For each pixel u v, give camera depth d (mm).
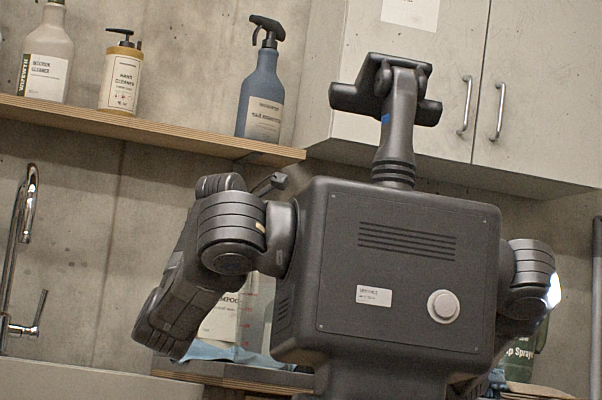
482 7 2844
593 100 2905
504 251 2044
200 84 2925
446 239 1956
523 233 3126
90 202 2833
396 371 1913
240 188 2449
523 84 2858
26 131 2806
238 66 2953
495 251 1975
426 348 1913
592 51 2913
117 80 2748
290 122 2979
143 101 2884
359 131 2739
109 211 2844
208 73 2932
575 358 3140
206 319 2695
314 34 2945
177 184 2892
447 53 2811
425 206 1960
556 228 3152
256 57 2967
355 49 2751
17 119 2784
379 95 2081
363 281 1909
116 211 2848
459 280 1947
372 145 2748
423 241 1946
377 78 2090
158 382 2178
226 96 2940
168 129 2721
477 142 2815
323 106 2799
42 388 2124
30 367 2120
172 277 2127
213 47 2940
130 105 2756
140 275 2852
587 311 3159
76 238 2819
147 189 2872
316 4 2968
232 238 1929
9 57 2807
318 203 1920
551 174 2860
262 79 2840
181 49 2918
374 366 1905
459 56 2819
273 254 1953
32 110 2657
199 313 2119
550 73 2879
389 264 1925
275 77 2867
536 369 3108
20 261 2781
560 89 2883
